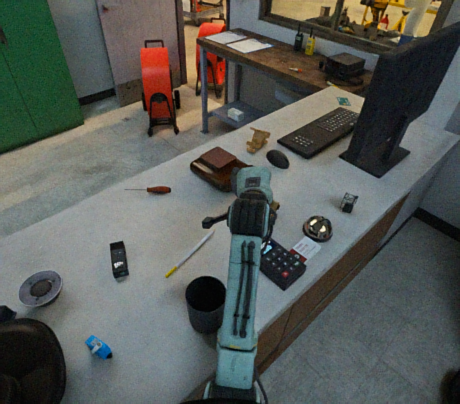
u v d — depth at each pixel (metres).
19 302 0.724
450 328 1.741
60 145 2.976
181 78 3.950
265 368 1.434
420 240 2.204
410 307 1.830
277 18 2.553
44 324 0.621
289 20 2.480
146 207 0.959
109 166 2.752
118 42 3.114
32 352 0.571
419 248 2.151
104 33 2.976
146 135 3.125
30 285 0.710
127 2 2.974
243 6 2.675
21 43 2.487
